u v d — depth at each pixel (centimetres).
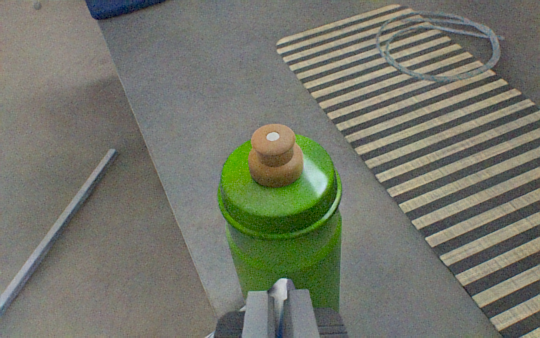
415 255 43.2
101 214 160.4
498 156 50.0
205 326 130.8
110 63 220.6
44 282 144.4
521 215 44.9
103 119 193.8
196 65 65.9
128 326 132.6
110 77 213.1
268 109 58.4
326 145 53.5
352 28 68.5
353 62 63.0
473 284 40.6
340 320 11.1
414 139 52.7
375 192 48.4
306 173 26.2
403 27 67.6
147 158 176.6
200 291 138.1
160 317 133.7
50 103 203.8
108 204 163.1
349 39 66.7
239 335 10.5
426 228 44.8
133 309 136.0
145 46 70.1
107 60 222.4
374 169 50.2
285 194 25.4
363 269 42.7
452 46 63.7
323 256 28.4
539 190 46.7
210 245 45.7
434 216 45.6
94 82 211.5
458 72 59.9
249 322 10.2
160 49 69.3
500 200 46.2
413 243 44.1
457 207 46.1
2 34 246.4
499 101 55.7
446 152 51.0
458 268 41.7
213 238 46.2
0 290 143.7
